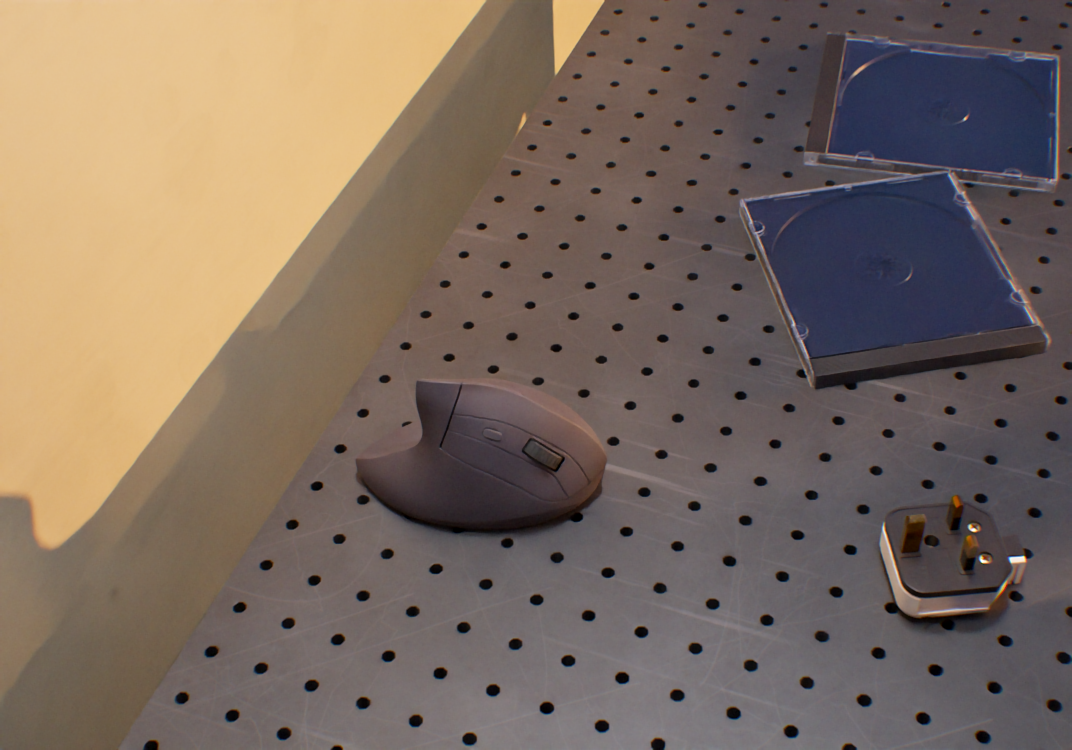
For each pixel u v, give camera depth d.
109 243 0.716
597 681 0.668
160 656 0.871
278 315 0.896
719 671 0.669
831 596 0.694
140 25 0.694
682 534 0.721
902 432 0.759
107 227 0.711
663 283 0.838
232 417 0.876
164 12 0.709
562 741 0.649
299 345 0.933
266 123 0.824
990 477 0.738
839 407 0.772
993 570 0.672
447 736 0.652
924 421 0.763
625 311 0.824
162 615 0.861
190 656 0.684
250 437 0.904
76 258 0.695
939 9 1.007
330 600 0.702
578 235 0.868
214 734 0.657
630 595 0.698
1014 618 0.682
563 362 0.800
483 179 1.151
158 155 0.735
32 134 0.643
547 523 0.728
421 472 0.715
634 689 0.665
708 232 0.866
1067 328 0.804
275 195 0.855
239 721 0.661
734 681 0.665
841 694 0.659
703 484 0.741
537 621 0.690
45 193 0.661
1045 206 0.870
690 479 0.743
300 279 0.911
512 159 0.917
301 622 0.695
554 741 0.649
